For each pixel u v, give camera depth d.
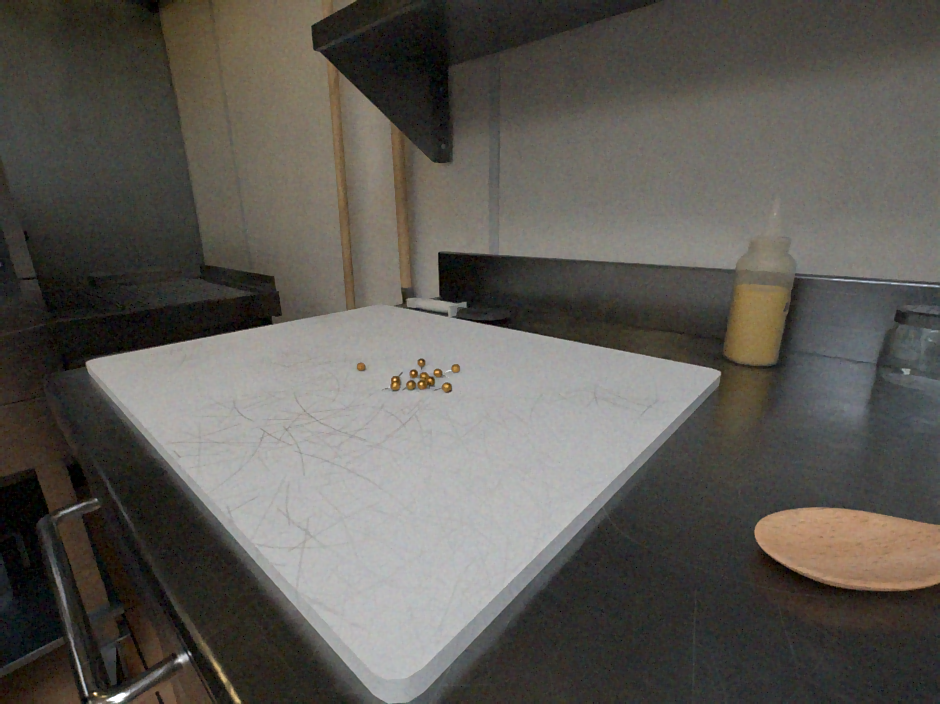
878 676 0.181
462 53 0.808
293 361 0.540
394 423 0.377
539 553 0.231
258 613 0.213
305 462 0.319
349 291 1.218
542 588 0.225
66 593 0.359
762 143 0.590
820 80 0.539
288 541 0.242
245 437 0.357
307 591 0.210
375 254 1.201
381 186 1.121
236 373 0.502
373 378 0.481
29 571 1.103
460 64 0.879
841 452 0.346
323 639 0.200
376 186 1.134
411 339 0.627
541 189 0.823
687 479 0.314
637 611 0.211
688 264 0.684
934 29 0.471
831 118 0.540
